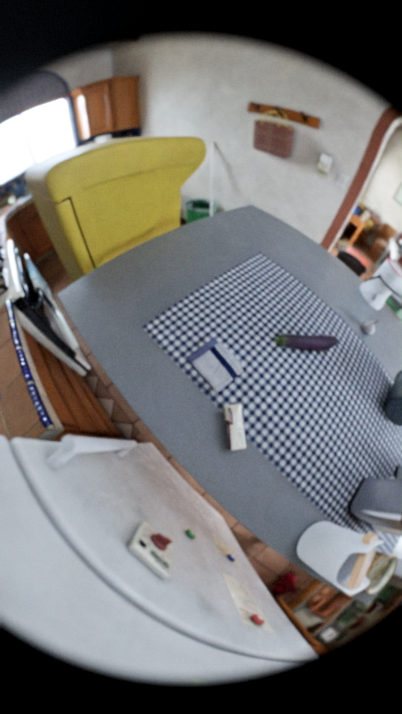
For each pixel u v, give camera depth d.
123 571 0.126
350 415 0.427
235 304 0.561
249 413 0.434
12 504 0.092
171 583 0.153
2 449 0.128
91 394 1.140
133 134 1.442
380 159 1.049
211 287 0.586
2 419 0.383
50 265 1.965
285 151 0.754
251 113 0.655
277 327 0.534
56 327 1.026
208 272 0.616
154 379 0.463
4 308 0.543
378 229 2.190
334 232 1.025
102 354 0.486
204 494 1.091
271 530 0.316
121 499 0.285
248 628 0.093
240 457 0.393
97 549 0.133
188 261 0.638
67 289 0.583
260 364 0.485
